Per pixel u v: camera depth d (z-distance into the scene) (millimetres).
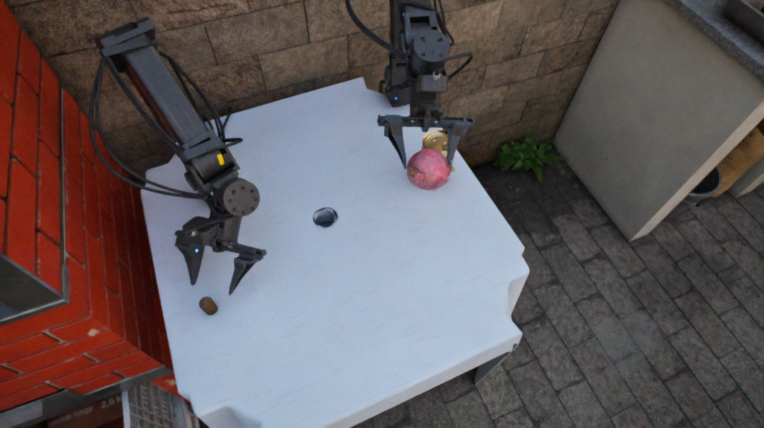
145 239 1240
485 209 993
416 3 820
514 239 953
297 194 1004
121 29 769
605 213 1912
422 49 742
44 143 818
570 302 1688
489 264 919
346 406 765
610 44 1611
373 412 833
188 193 766
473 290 887
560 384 1523
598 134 1810
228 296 869
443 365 806
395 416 1459
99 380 982
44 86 886
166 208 976
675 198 1593
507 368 1550
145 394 1214
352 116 1139
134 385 1072
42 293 672
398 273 904
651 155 1594
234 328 835
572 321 1647
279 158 1059
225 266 904
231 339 823
